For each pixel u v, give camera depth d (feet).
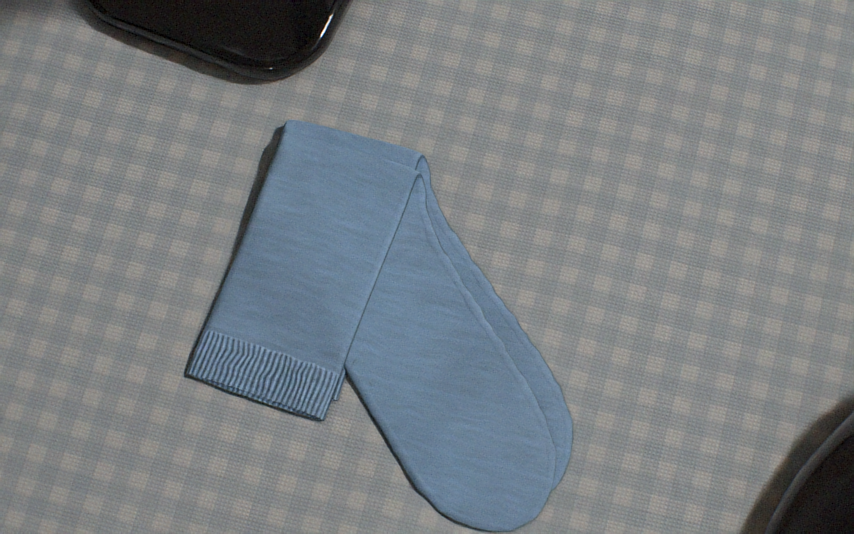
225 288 3.145
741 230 3.196
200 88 3.296
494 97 3.289
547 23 3.343
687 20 3.342
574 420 3.072
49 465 3.049
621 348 3.117
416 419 3.052
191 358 3.114
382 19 3.347
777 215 3.207
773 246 3.185
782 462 3.046
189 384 3.097
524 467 3.026
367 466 3.040
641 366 3.106
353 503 3.016
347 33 3.336
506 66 3.311
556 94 3.291
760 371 3.103
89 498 3.027
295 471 3.043
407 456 3.031
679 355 3.114
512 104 3.284
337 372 3.089
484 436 3.037
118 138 3.261
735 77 3.302
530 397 3.064
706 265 3.172
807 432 3.064
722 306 3.145
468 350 3.096
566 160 3.243
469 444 3.032
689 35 3.331
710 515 3.013
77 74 3.304
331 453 3.054
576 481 3.035
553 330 3.121
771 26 3.340
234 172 3.237
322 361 3.094
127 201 3.217
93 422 3.075
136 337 3.128
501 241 3.188
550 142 3.257
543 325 3.125
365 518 3.003
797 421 3.071
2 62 3.313
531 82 3.300
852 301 3.149
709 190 3.222
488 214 3.207
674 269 3.168
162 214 3.208
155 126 3.269
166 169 3.239
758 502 3.021
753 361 3.110
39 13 3.338
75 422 3.075
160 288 3.159
